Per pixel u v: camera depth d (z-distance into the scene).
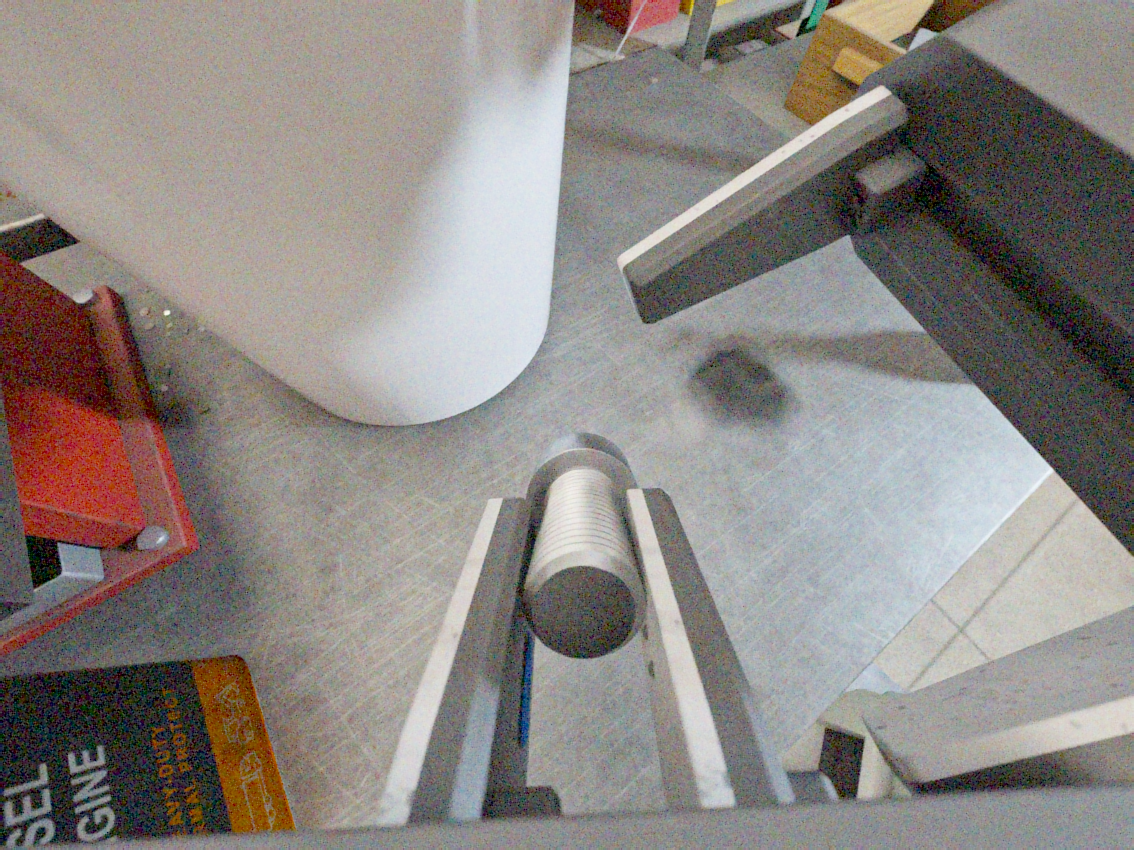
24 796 0.123
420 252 0.167
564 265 0.370
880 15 0.548
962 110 0.073
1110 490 0.080
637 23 0.602
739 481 0.290
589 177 0.423
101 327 0.311
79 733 0.144
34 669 0.229
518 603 0.068
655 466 0.292
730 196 0.090
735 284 0.109
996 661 0.073
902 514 0.284
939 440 0.309
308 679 0.232
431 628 0.244
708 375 0.326
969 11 0.591
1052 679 0.061
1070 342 0.081
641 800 0.214
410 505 0.275
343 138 0.120
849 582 0.264
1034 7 0.066
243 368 0.314
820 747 0.612
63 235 0.391
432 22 0.111
